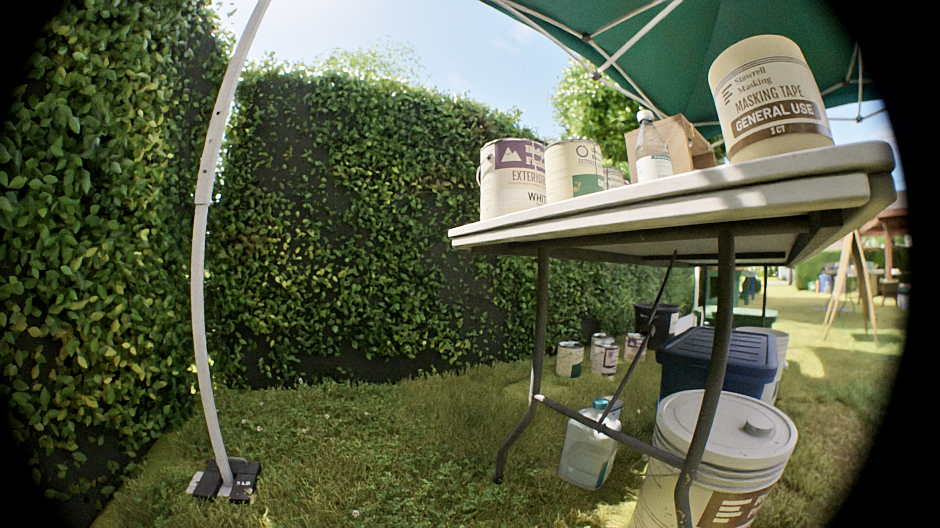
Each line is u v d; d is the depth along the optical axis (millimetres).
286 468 638
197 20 520
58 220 231
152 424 471
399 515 500
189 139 788
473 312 1605
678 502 234
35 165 138
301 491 558
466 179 1574
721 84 172
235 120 1018
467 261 1591
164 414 570
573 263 1918
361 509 501
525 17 947
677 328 2321
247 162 1094
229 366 965
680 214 208
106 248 347
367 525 461
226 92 503
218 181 973
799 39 515
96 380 286
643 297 2415
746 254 592
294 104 1179
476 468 723
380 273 1382
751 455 203
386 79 1318
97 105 251
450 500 578
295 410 944
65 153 200
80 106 211
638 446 331
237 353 1037
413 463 726
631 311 2357
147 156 497
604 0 933
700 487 250
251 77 1054
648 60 1263
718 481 229
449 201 1503
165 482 383
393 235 1411
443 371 1522
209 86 831
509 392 1347
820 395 496
